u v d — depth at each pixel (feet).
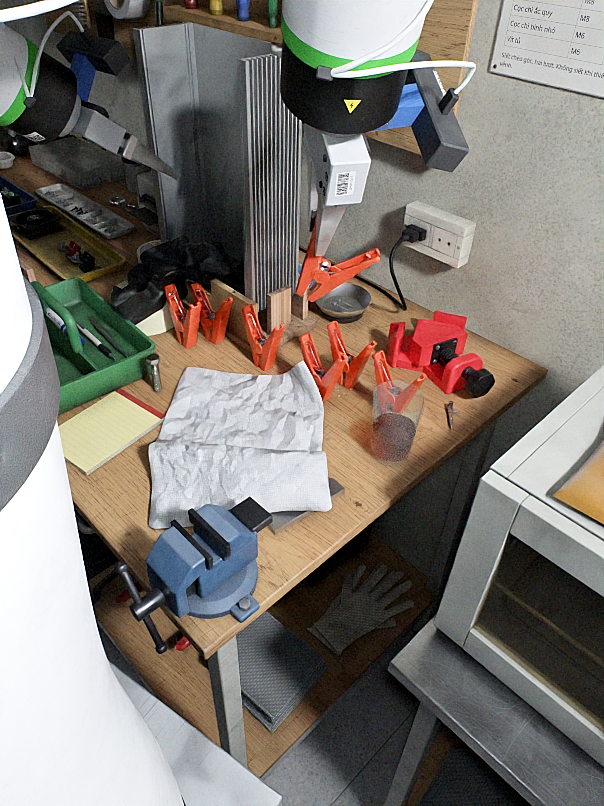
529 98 2.737
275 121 2.705
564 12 2.478
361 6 1.281
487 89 2.857
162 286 3.205
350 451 2.755
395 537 5.089
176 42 3.032
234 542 2.053
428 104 1.687
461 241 3.212
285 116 2.751
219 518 2.099
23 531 0.362
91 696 0.543
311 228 2.201
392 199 3.548
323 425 2.881
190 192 3.527
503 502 1.967
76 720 0.513
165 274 3.407
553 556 1.913
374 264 3.882
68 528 0.444
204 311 3.284
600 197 2.704
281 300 3.270
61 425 2.795
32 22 5.688
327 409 2.969
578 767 2.242
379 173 3.533
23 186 4.931
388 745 4.414
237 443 2.756
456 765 3.698
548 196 2.872
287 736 3.826
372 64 1.406
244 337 3.314
